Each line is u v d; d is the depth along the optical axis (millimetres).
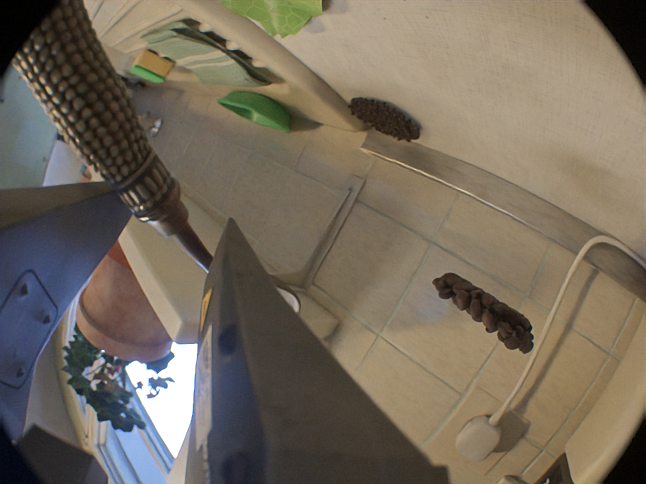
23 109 1674
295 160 440
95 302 312
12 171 1839
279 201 444
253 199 476
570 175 170
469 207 299
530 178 225
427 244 319
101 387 313
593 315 210
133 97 1024
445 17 108
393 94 233
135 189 62
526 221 252
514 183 261
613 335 193
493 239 281
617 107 81
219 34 252
